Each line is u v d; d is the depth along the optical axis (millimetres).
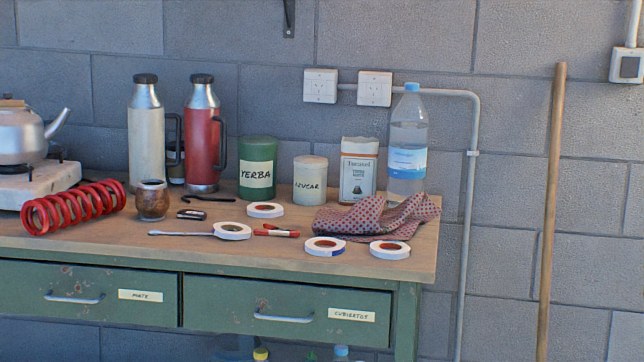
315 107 2453
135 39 2482
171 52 2474
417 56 2375
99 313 2119
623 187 2385
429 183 2462
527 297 2506
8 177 2254
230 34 2435
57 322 2759
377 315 2013
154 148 2347
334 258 1990
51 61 2535
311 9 2384
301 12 2390
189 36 2454
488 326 2546
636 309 2467
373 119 2437
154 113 2323
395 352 2033
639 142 2349
